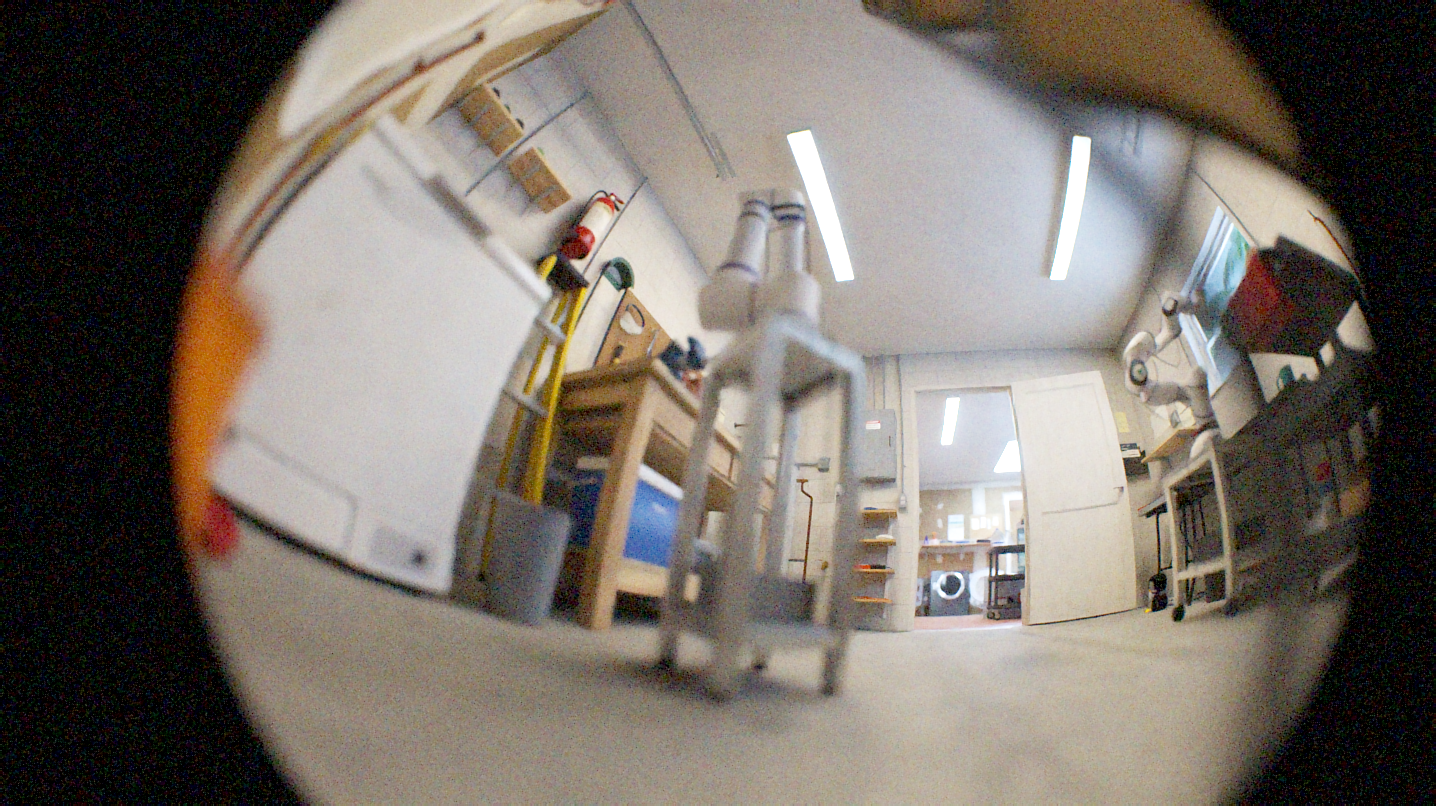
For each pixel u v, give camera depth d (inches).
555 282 59.04
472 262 25.51
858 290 112.71
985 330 117.65
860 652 51.98
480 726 7.95
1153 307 74.69
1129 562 71.50
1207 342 2.13
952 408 163.26
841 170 76.40
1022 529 312.88
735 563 24.30
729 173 80.28
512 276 30.45
